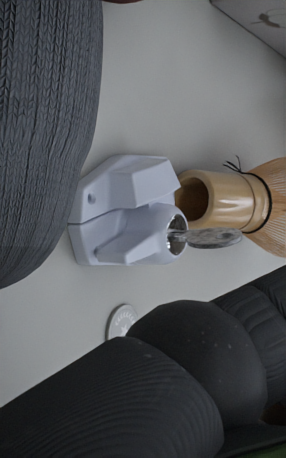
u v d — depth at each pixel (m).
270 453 0.084
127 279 0.307
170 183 0.293
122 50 0.297
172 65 0.333
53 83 0.176
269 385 0.095
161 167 0.289
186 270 0.353
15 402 0.084
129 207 0.275
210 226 0.326
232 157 0.394
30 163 0.174
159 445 0.078
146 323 0.095
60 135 0.181
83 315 0.281
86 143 0.196
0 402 0.242
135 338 0.092
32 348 0.255
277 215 0.369
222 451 0.084
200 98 0.359
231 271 0.399
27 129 0.171
